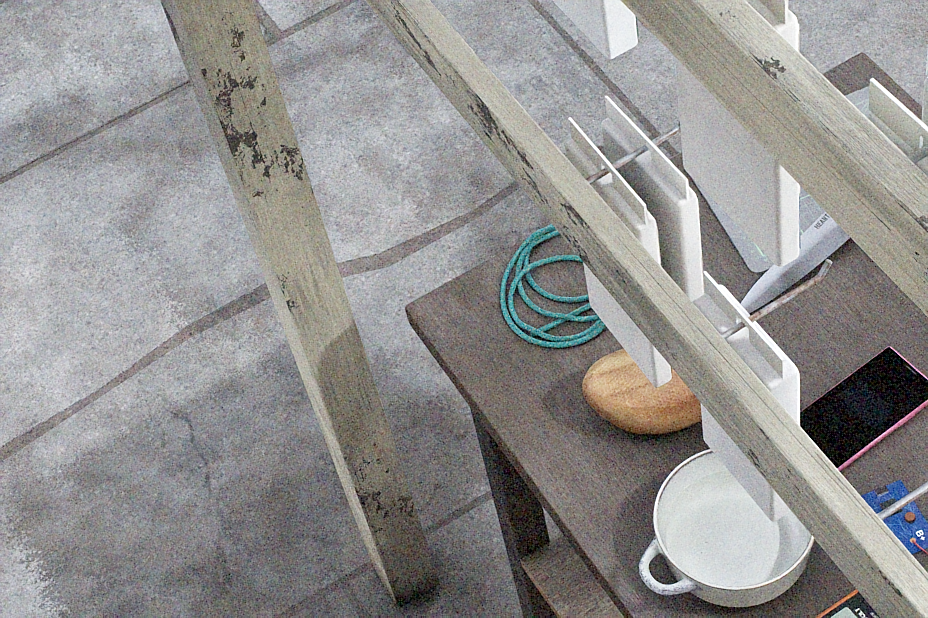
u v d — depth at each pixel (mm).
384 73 3300
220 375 2963
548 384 1924
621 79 3215
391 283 3024
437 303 2004
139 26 3455
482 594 2672
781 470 992
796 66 759
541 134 1130
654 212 1169
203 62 1791
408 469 2812
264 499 2816
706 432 1188
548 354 1946
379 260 3058
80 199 3225
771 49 766
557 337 1949
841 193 752
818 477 967
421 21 1200
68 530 2832
